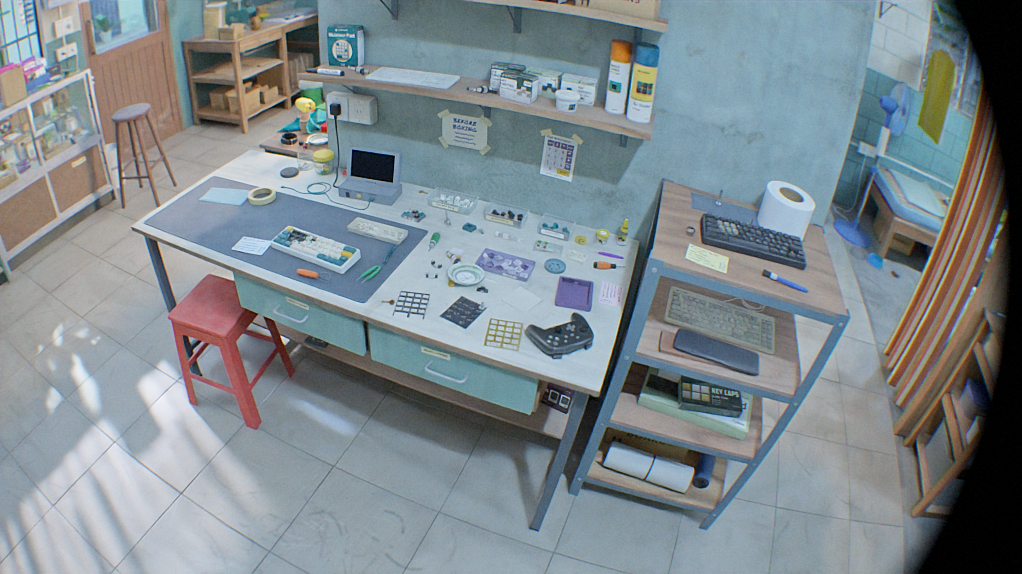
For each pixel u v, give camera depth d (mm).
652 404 1419
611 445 1578
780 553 1319
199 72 4302
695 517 1520
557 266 1466
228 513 1583
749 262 1102
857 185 3267
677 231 1209
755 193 1317
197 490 1645
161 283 1801
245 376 1811
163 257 2807
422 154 1784
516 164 1646
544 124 1535
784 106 1153
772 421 1820
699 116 1298
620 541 1488
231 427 1892
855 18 913
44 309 2398
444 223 1649
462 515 1616
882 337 2142
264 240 1569
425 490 1699
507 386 1229
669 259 1113
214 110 4413
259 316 2157
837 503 1418
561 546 1497
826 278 1043
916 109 2647
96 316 2379
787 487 1542
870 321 2260
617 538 1499
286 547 1496
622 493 1645
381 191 1741
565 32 1359
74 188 3025
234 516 1575
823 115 1099
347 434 1894
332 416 1962
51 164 2776
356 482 1722
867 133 3023
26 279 2611
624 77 1274
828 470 1557
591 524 1555
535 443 1855
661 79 1300
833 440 1673
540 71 1393
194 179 3592
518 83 1354
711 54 1193
